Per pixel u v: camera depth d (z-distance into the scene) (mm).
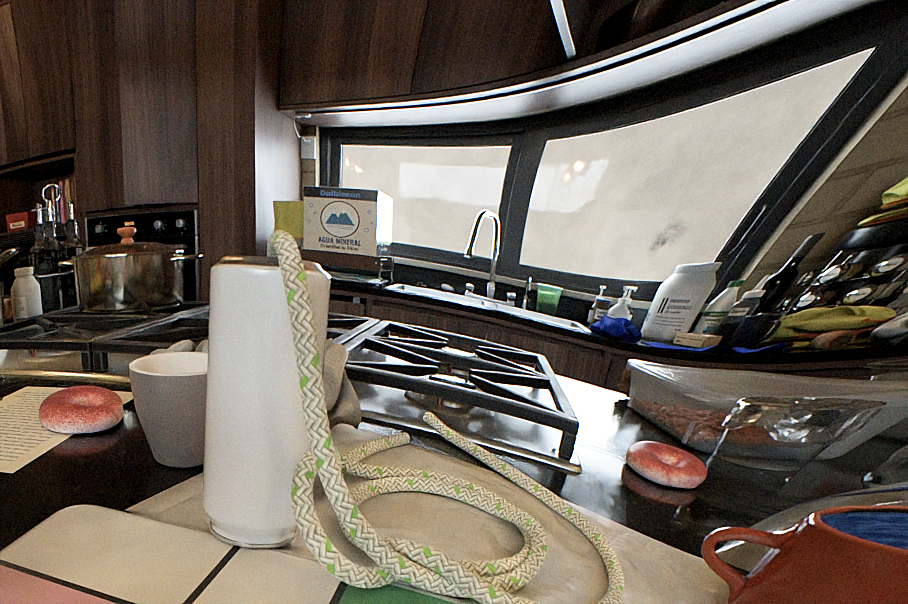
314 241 1938
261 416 288
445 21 1438
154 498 403
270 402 283
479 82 1470
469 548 342
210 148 1822
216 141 1792
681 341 1544
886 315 1321
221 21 1520
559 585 307
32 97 1967
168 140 1825
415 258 2269
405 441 480
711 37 1340
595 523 374
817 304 1467
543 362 682
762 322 1405
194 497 403
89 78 1820
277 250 240
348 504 276
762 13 1271
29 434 528
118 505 397
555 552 338
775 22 1344
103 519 372
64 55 1806
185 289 2256
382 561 288
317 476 429
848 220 1501
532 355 725
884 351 1257
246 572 317
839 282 1456
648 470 449
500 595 272
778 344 1329
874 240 1381
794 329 1417
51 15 1745
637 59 1355
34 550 344
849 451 532
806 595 220
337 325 819
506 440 504
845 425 412
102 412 513
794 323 1392
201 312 865
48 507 399
